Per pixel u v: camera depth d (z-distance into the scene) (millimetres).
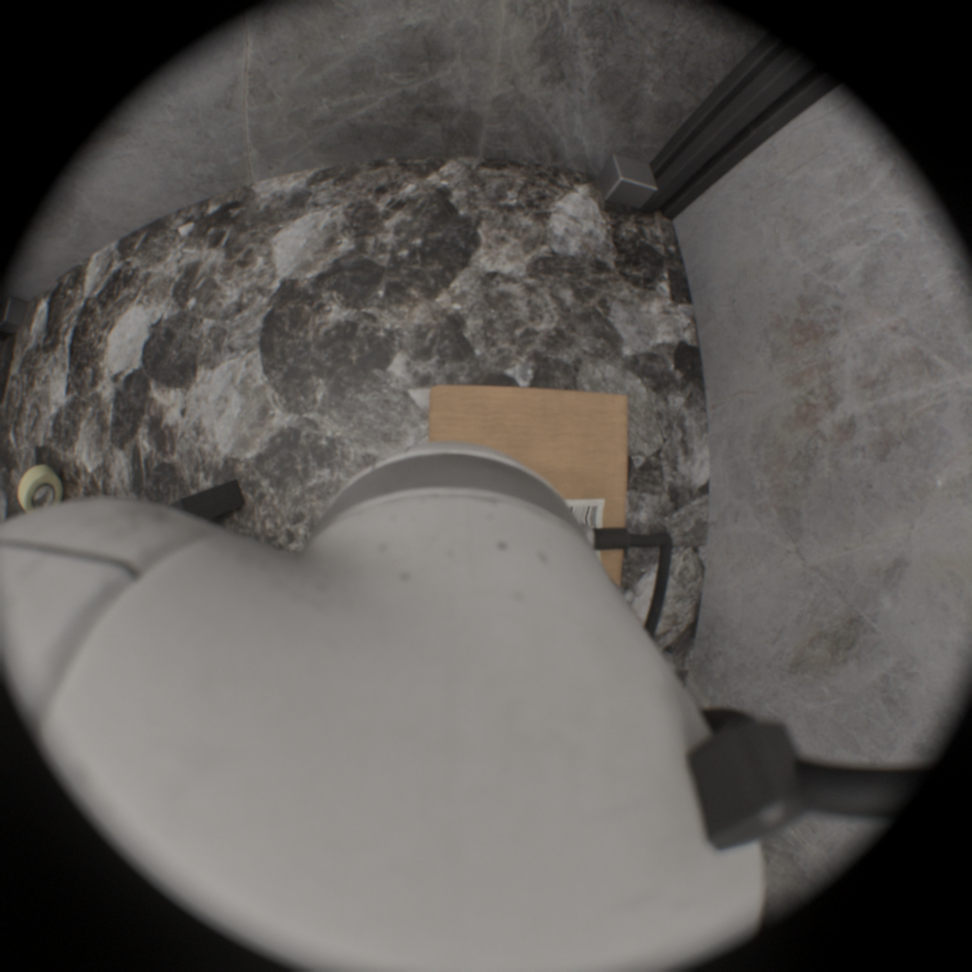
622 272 250
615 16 67
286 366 215
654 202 231
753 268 183
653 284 255
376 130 173
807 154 92
